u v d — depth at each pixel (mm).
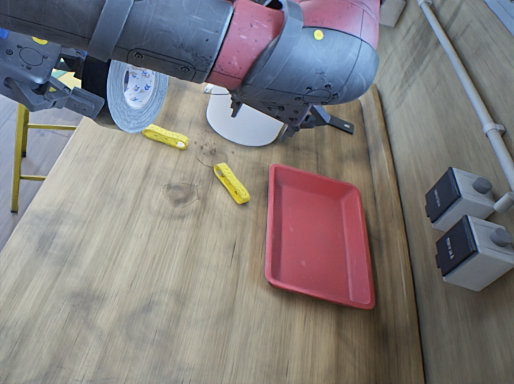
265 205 846
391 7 1030
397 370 582
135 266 745
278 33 294
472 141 617
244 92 332
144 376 611
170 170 908
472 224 497
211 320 675
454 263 499
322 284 717
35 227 797
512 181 480
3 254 755
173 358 630
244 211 835
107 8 309
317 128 1022
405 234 724
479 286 498
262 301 698
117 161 922
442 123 721
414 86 870
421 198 726
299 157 947
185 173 903
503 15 583
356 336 648
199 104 1069
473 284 500
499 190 525
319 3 306
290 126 597
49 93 484
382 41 1123
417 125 815
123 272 736
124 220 814
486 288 495
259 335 655
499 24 611
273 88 317
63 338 651
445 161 680
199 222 814
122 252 764
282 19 296
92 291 709
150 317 678
